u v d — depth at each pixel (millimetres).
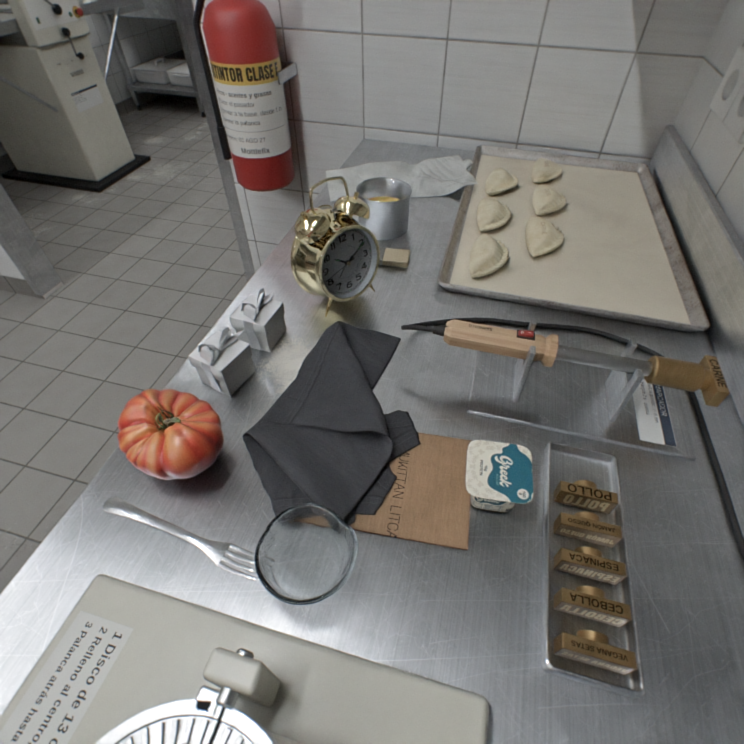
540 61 956
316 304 673
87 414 1619
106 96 2824
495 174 942
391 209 758
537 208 852
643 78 930
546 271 734
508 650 362
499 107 1039
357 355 594
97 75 2735
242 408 534
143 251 2376
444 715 309
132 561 409
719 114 686
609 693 342
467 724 305
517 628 373
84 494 454
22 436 1549
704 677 350
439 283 683
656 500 455
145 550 416
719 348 597
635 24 874
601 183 972
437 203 903
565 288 702
